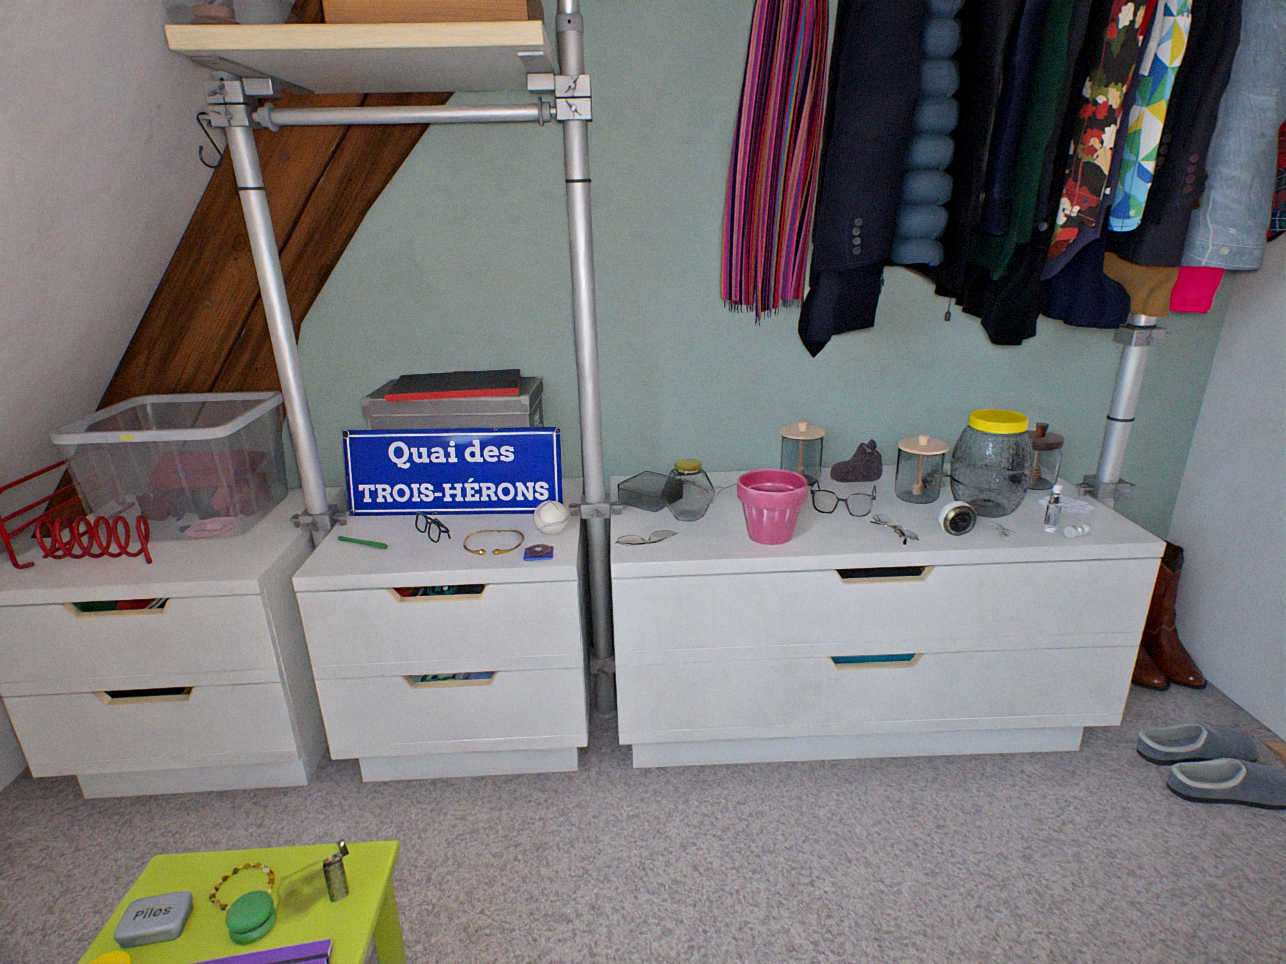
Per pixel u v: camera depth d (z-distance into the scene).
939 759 1.744
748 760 1.745
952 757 1.749
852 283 1.411
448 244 1.769
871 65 1.225
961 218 1.328
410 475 1.713
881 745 1.741
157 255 1.660
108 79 1.197
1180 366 1.936
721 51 1.644
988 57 1.214
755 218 1.464
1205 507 1.976
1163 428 1.996
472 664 1.549
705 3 1.611
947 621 1.548
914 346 1.893
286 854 1.081
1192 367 1.938
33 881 1.518
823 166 1.638
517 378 1.766
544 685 1.574
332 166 1.668
